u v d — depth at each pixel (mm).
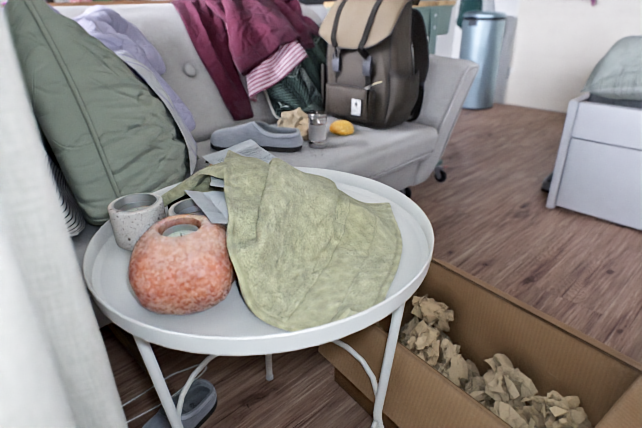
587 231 1652
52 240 288
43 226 281
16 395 180
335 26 1339
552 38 3130
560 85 3188
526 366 909
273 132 1243
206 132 1366
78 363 328
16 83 252
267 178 553
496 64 3254
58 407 209
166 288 440
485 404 898
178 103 1103
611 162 1620
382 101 1341
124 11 1316
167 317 471
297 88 1483
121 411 376
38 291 296
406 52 1322
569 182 1750
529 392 870
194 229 495
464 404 691
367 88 1336
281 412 960
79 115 744
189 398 976
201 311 476
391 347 625
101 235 599
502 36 3190
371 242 583
